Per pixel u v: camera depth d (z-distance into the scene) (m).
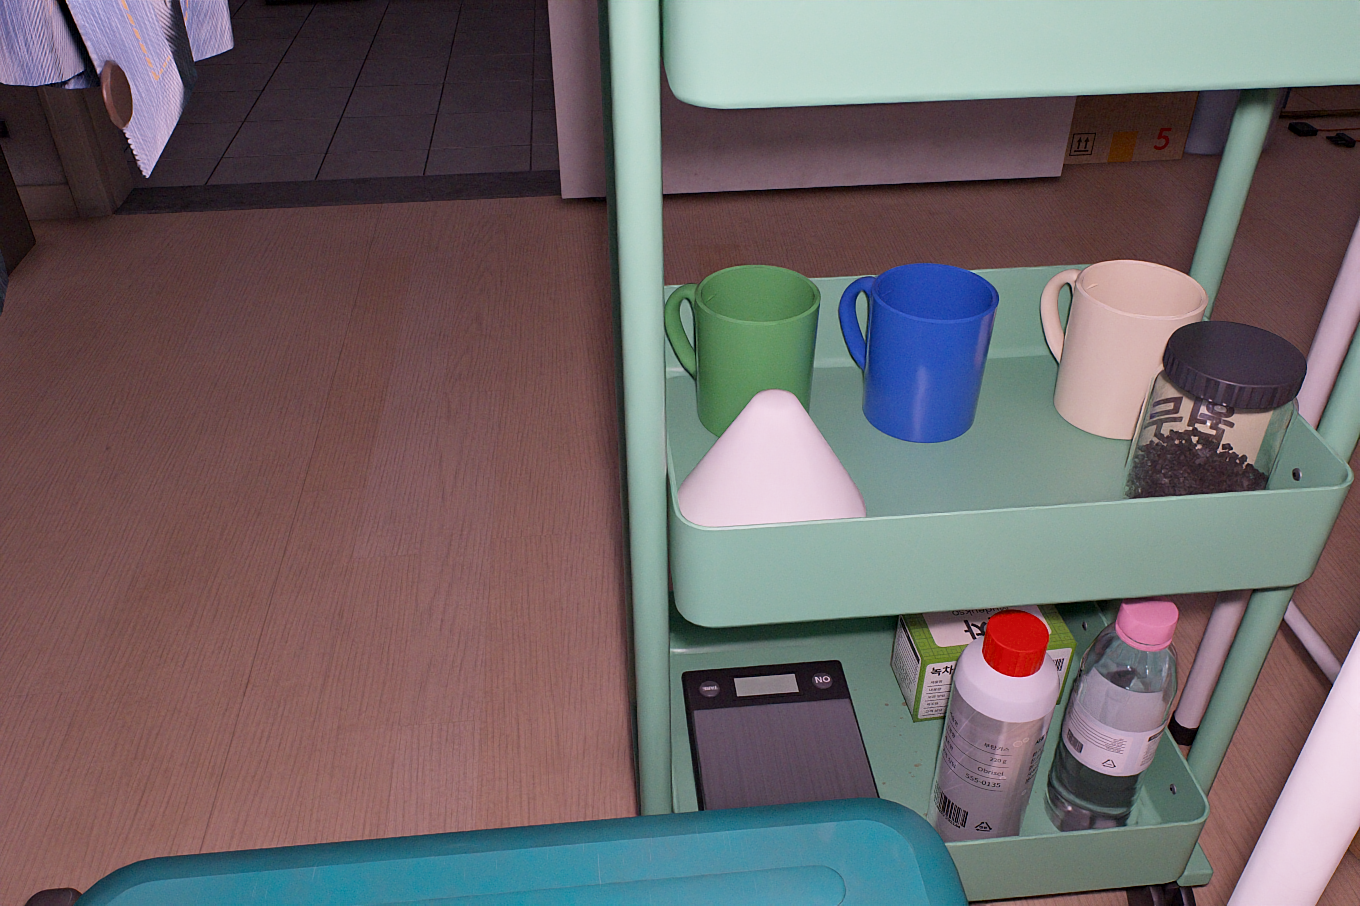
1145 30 0.452
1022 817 0.816
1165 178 2.093
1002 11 0.442
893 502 0.713
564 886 0.584
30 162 1.928
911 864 0.593
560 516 1.307
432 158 2.194
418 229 1.935
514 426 1.455
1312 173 2.108
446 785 1.003
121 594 1.205
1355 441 0.643
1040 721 0.744
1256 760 1.020
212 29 0.391
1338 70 0.470
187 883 0.587
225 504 1.329
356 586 1.213
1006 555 0.614
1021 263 1.818
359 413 1.481
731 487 0.633
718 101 0.453
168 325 1.673
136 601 1.197
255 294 1.749
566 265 1.822
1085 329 0.739
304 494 1.343
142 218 1.979
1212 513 0.610
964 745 0.771
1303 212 1.968
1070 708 0.805
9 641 1.150
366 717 1.067
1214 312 1.684
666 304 0.781
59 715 1.071
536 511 1.314
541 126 2.332
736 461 0.632
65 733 1.054
